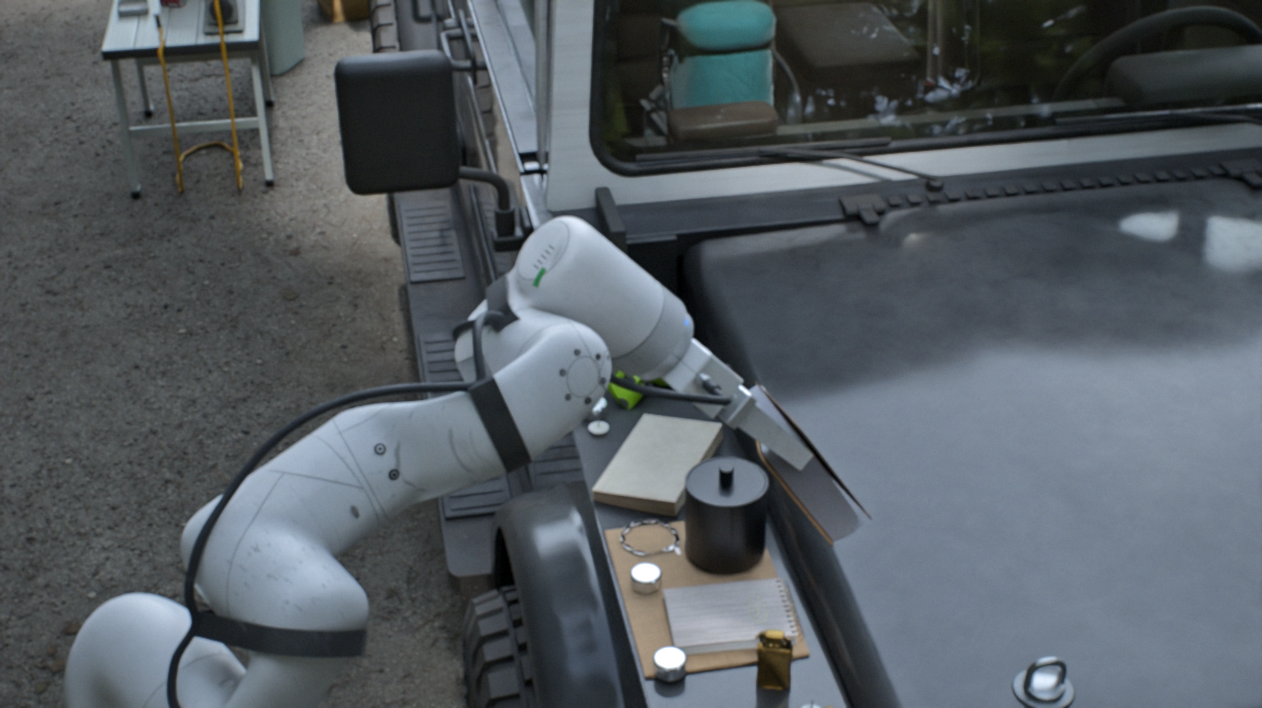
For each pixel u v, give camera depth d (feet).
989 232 7.678
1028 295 7.243
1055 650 5.556
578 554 6.831
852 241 7.706
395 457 3.907
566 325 4.030
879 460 6.394
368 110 7.344
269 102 18.729
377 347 14.261
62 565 11.737
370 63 7.272
